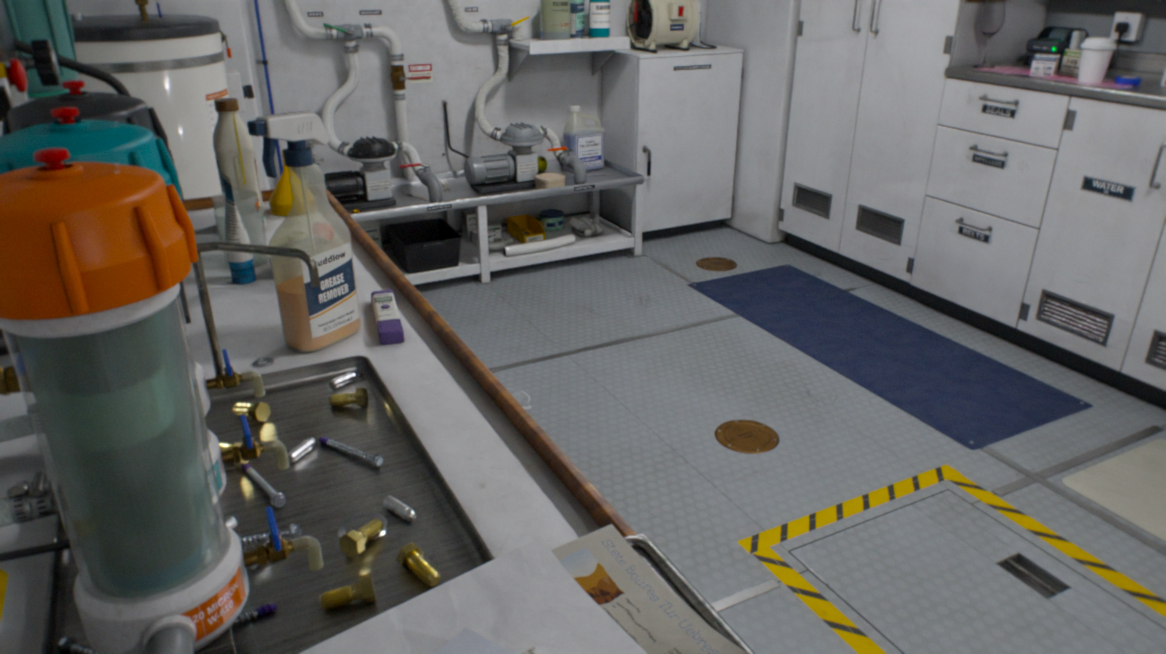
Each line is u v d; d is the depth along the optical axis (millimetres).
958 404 2534
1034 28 3032
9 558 592
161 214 468
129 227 445
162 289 464
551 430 2400
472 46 3541
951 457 2273
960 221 2927
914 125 3078
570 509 756
